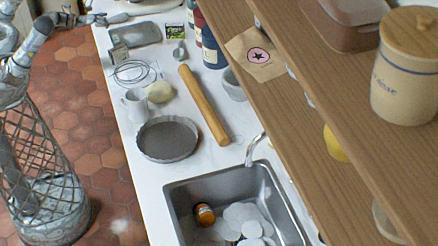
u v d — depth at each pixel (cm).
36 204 279.1
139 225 293.3
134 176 200.2
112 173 319.5
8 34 216.2
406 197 93.2
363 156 100.0
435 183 95.0
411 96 98.9
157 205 190.6
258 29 174.6
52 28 200.6
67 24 221.3
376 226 127.0
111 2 282.2
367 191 134.1
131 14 270.9
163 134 214.3
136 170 202.2
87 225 290.8
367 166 98.3
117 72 241.3
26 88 228.9
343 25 114.5
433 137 102.5
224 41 178.9
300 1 132.2
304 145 145.6
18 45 213.8
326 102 110.3
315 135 147.9
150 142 211.6
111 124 348.0
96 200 306.2
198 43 251.2
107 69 243.9
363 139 102.9
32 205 276.1
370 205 131.2
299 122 151.6
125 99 229.7
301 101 157.5
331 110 108.7
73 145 336.5
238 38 174.2
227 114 221.0
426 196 93.2
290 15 132.1
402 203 92.3
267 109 155.7
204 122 218.3
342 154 136.8
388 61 97.7
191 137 212.6
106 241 287.1
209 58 237.3
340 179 137.1
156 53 250.8
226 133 207.8
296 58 120.5
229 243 199.7
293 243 188.6
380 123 105.6
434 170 97.0
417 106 100.2
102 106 360.1
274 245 197.5
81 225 284.9
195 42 254.4
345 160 139.0
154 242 180.2
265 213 208.3
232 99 226.0
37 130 346.9
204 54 238.2
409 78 96.5
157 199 192.5
